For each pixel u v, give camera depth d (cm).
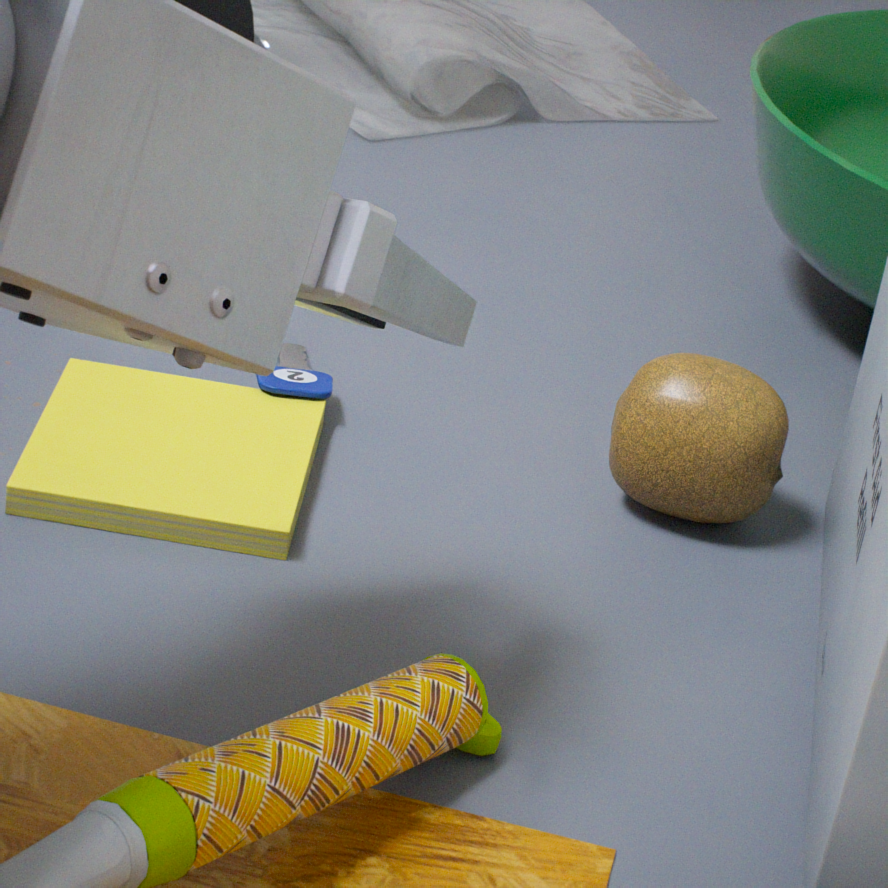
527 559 63.4
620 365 74.5
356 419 68.9
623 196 86.9
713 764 56.4
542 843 52.7
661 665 59.8
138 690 55.7
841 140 86.2
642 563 64.1
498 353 74.0
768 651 61.1
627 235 83.7
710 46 103.7
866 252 72.8
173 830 45.9
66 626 57.6
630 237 83.6
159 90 43.9
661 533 65.7
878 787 48.9
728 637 61.4
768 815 54.9
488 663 58.8
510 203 84.8
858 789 49.0
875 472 56.0
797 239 76.1
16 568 59.5
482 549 63.6
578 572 63.2
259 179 46.3
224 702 55.8
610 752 56.2
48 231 42.5
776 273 82.7
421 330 53.2
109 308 44.0
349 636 59.0
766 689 59.5
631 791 55.0
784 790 55.8
